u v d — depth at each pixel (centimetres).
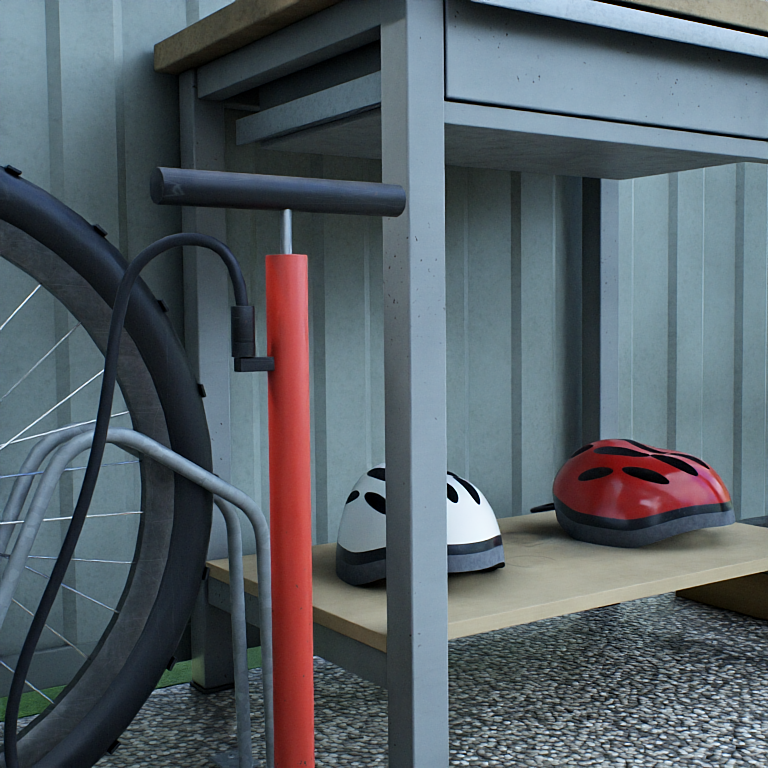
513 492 184.0
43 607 87.4
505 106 110.5
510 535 160.0
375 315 167.0
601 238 183.6
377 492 131.9
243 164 152.4
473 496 132.5
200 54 134.7
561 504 159.6
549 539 156.8
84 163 139.9
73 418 140.6
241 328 85.7
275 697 89.9
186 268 145.4
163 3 145.8
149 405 108.2
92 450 86.7
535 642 168.0
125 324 106.2
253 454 155.4
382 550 127.5
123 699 106.9
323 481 162.4
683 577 134.7
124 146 143.6
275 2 116.5
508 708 139.9
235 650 119.7
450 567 124.3
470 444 178.6
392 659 108.9
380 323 167.6
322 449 162.1
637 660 158.8
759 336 217.4
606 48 117.1
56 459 100.6
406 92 102.8
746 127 130.5
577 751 125.8
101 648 107.2
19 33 135.5
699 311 207.0
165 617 109.1
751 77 130.6
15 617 138.5
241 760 120.6
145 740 130.5
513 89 110.1
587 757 124.1
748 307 215.0
